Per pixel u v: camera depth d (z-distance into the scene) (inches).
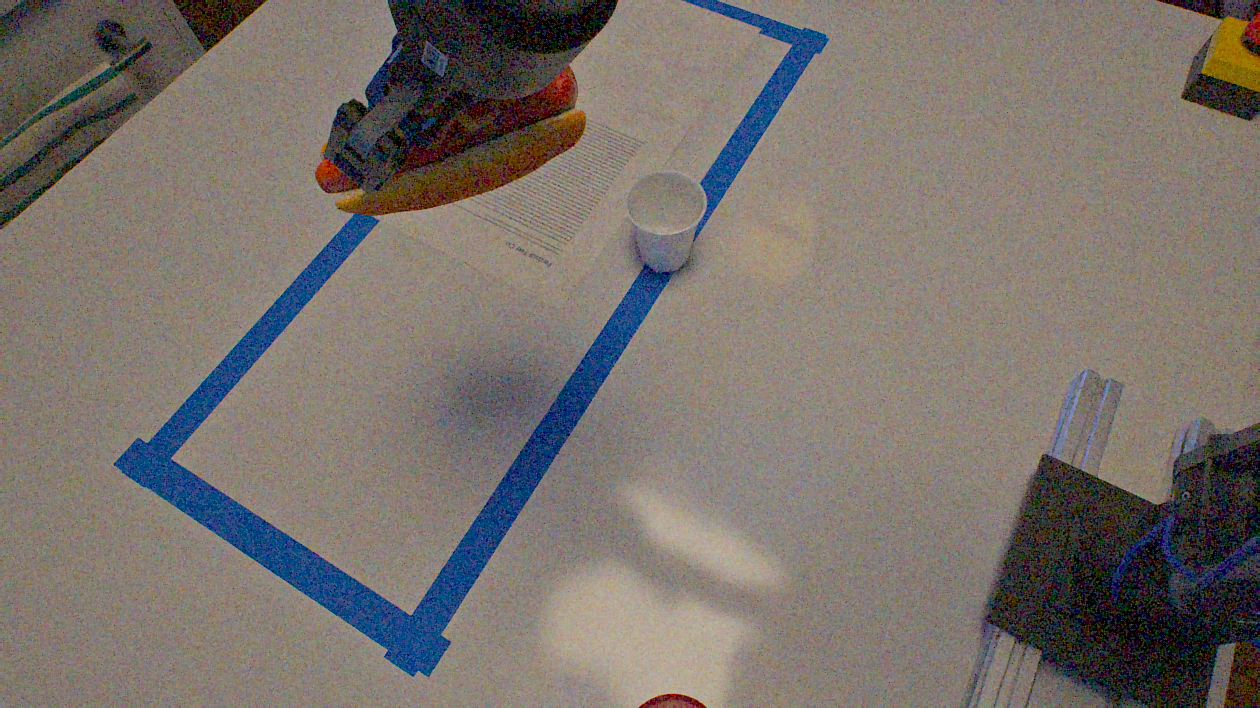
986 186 28.55
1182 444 23.07
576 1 9.26
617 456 23.93
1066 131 29.71
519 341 25.99
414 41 10.43
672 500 23.21
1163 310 25.83
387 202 15.76
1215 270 26.52
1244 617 15.42
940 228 27.70
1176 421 23.94
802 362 25.30
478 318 26.47
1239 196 27.99
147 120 31.45
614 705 20.58
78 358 26.18
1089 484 21.62
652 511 23.07
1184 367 24.81
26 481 24.11
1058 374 24.82
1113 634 19.55
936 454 23.66
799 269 27.04
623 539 22.70
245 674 21.22
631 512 23.08
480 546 22.71
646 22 33.33
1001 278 26.62
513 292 26.94
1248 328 25.41
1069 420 22.83
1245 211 27.67
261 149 30.50
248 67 32.76
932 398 24.55
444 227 28.35
